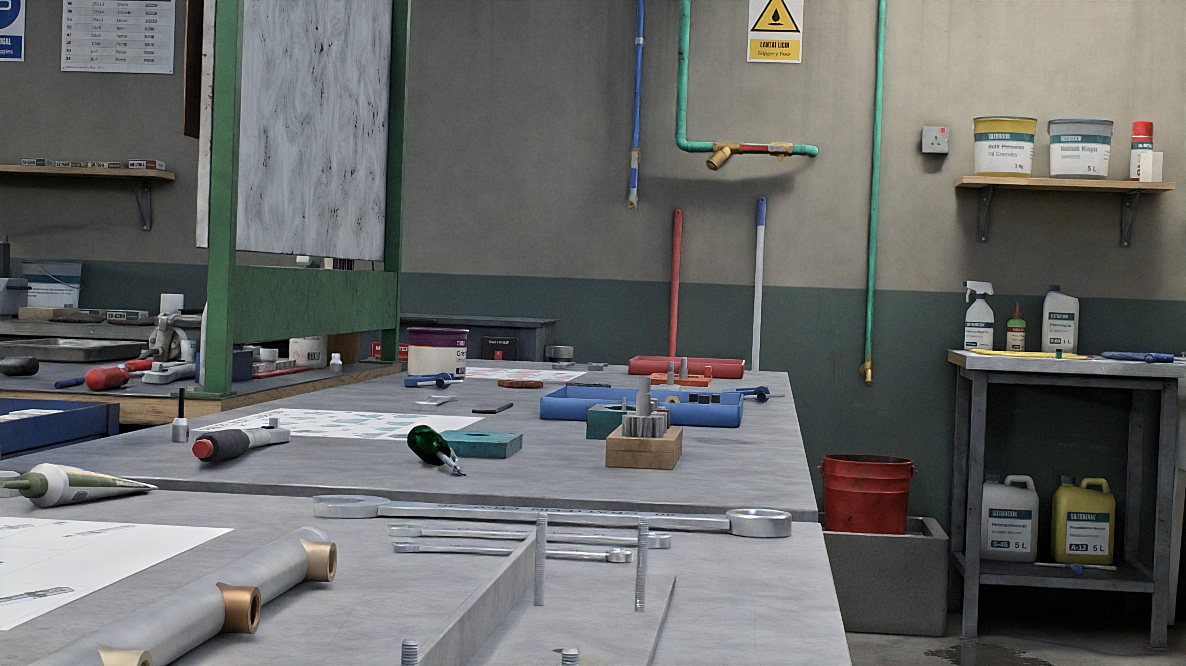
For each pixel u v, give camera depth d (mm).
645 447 1695
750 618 943
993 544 5737
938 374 6016
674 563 1121
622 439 1697
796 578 1080
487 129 6147
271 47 2720
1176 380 5412
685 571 1091
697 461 1788
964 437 5930
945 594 5503
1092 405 5969
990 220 5990
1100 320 5962
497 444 1736
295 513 1288
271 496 1381
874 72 6018
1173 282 5937
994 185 5768
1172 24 5922
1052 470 5986
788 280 6058
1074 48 5954
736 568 1110
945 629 5512
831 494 5758
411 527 1197
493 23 6138
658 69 6087
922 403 6023
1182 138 5926
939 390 6017
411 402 2481
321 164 3048
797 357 6060
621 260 6111
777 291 6062
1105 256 5956
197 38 2499
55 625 856
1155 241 5940
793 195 6051
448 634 728
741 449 1942
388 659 808
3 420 2229
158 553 1080
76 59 6279
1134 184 5706
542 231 6135
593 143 6113
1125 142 5943
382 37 3477
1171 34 5923
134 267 6275
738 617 944
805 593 1027
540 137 6130
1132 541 5884
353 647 831
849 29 6023
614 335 6118
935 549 5498
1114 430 5964
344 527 1226
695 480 1610
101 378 2475
